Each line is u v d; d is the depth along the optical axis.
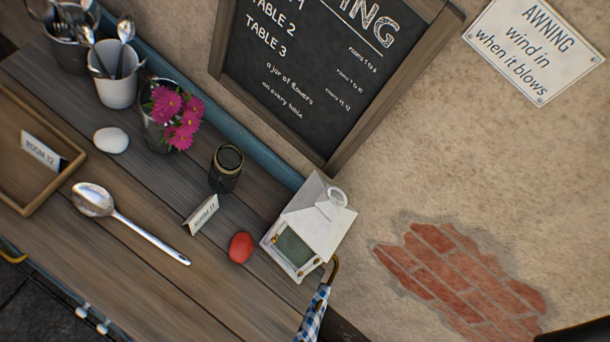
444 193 0.775
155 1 0.842
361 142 0.773
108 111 0.934
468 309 1.008
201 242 0.906
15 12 1.222
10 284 1.432
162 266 0.855
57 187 0.823
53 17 0.873
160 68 0.974
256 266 0.935
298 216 0.793
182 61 0.937
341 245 1.131
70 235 0.808
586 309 0.784
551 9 0.470
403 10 0.559
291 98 0.808
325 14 0.631
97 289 0.792
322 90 0.747
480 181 0.707
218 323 0.856
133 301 0.808
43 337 1.412
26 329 1.402
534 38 0.501
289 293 0.942
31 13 0.798
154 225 0.880
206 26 0.811
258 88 0.841
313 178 0.849
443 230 0.851
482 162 0.677
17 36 1.334
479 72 0.572
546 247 0.730
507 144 0.628
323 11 0.629
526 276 0.811
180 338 0.817
